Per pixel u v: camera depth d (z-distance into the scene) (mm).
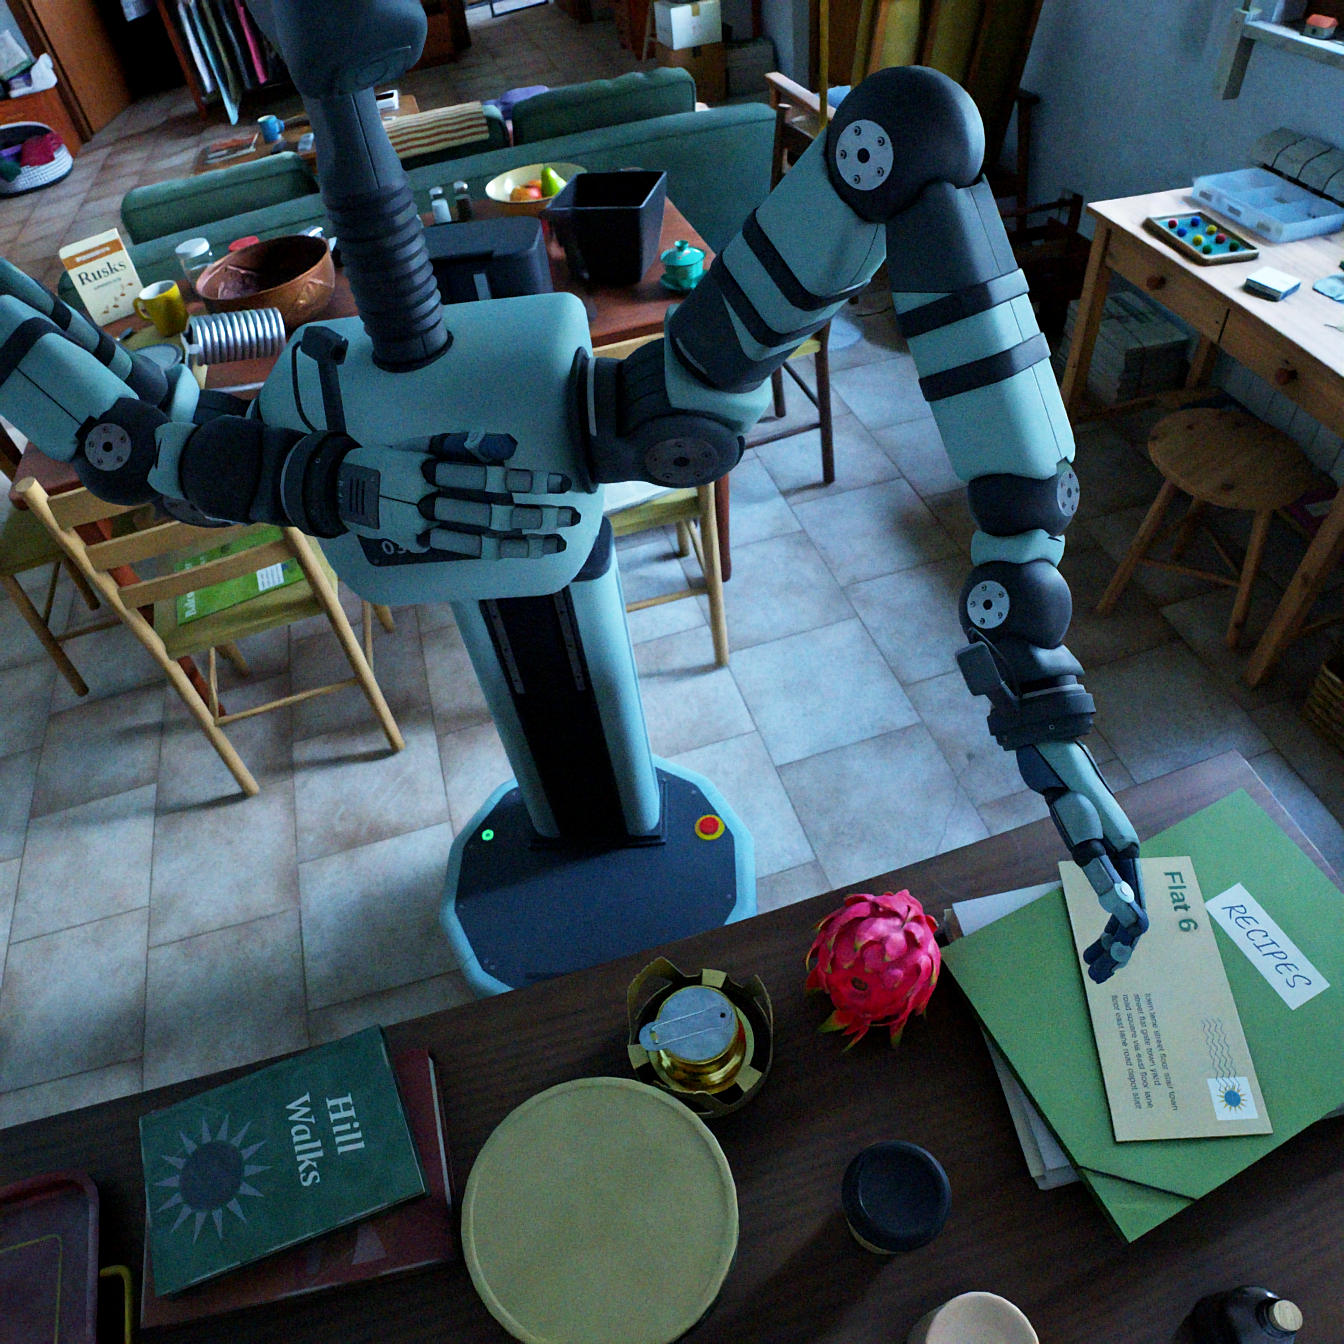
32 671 2315
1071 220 2654
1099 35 2490
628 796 1440
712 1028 655
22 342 517
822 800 1844
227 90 5338
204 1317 597
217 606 1704
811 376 2828
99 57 5958
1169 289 1807
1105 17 2443
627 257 1697
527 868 1524
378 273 661
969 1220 604
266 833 1912
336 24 478
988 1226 600
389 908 1773
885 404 2698
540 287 835
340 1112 646
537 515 499
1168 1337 542
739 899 1454
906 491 2432
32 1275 619
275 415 727
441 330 724
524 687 1242
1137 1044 627
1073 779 534
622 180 1747
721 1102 644
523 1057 711
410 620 2288
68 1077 1586
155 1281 574
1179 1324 546
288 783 1993
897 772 1869
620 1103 611
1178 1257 571
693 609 2220
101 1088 1569
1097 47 2515
